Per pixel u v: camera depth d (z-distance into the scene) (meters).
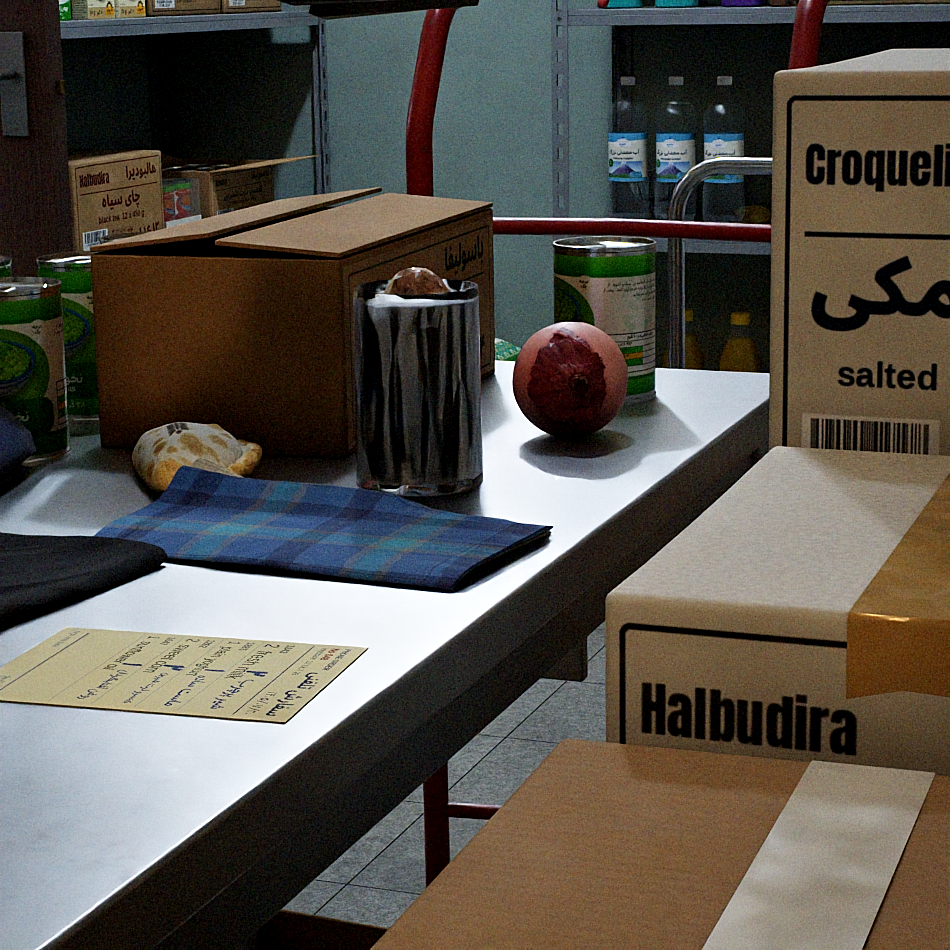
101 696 0.928
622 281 1.530
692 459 1.376
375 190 1.664
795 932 0.714
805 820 0.808
